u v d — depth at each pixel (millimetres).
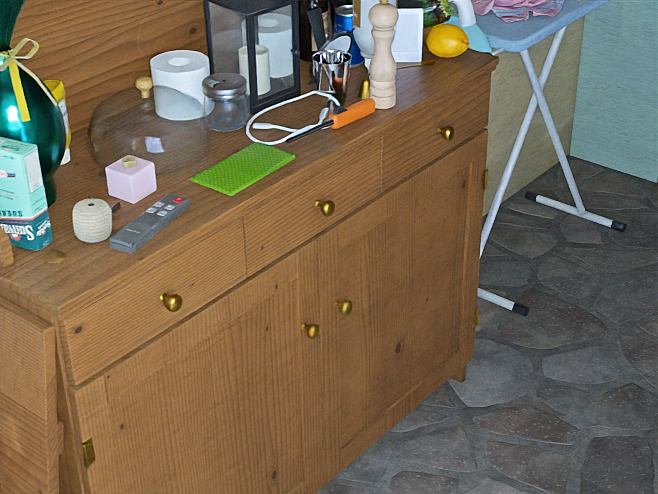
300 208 2128
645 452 2752
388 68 2244
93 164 2103
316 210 2171
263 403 2261
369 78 2411
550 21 2791
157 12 2280
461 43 2461
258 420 2267
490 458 2739
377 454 2757
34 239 1834
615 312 3242
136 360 1907
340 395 2486
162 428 2035
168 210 1918
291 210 2108
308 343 2302
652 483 2664
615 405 2899
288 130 2202
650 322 3199
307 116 2264
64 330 1758
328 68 2236
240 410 2207
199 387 2080
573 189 3543
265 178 2049
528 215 3709
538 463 2723
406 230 2474
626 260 3470
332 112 2278
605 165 3976
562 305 3274
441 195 2543
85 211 1837
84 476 1919
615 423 2842
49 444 1837
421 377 2760
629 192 3824
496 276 3406
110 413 1912
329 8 2535
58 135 1899
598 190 3839
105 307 1806
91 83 2206
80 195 2005
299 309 2237
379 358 2567
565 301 3292
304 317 2260
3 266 1808
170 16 2311
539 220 3681
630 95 3800
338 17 2411
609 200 3781
